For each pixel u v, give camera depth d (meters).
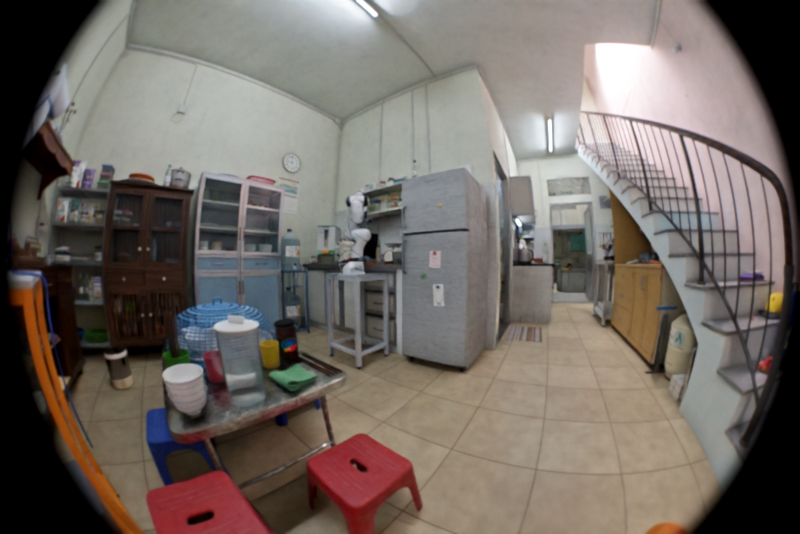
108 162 0.838
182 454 0.465
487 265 2.068
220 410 0.406
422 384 1.481
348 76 2.400
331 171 3.351
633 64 1.341
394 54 2.056
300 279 2.928
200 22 0.898
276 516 0.382
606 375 1.171
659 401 0.644
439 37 1.770
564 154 4.092
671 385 0.657
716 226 0.686
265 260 2.110
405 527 0.421
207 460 0.426
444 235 1.670
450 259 1.642
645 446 0.427
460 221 1.607
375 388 1.421
